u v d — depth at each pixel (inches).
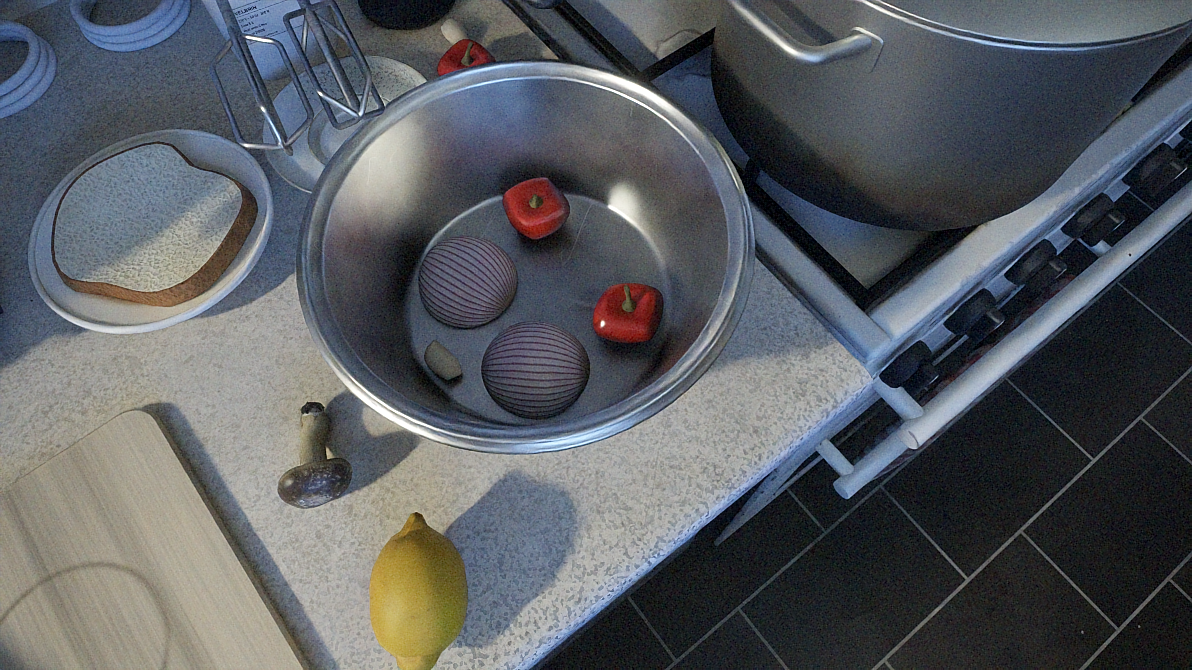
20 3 22.70
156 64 21.92
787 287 20.49
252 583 15.51
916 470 52.85
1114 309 57.98
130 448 16.74
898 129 15.95
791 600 49.31
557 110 17.91
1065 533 50.94
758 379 17.62
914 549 50.60
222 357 17.99
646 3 24.83
